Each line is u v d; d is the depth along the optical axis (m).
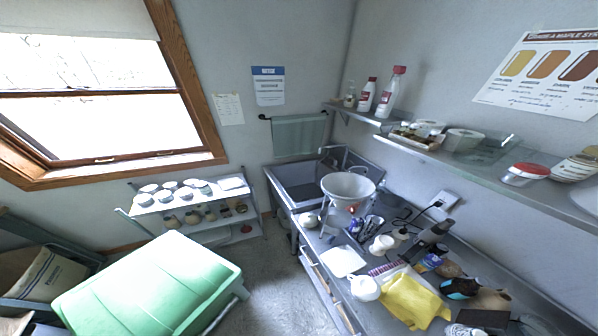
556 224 0.554
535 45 0.483
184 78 0.878
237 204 1.486
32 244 1.276
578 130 0.468
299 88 1.123
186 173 1.287
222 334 1.163
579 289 0.555
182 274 0.769
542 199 0.394
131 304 0.669
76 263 1.364
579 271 0.543
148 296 0.697
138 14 0.744
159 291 0.714
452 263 0.749
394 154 1.000
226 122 1.119
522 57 0.509
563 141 0.494
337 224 0.980
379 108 0.854
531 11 0.473
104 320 0.630
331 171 1.412
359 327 0.626
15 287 0.977
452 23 0.616
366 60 0.965
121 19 0.739
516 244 0.655
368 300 0.613
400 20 0.756
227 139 1.206
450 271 0.728
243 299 1.083
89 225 1.325
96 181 1.093
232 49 0.874
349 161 1.353
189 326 0.670
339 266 0.772
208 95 0.981
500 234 0.688
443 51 0.662
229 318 1.235
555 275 0.591
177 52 0.803
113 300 0.679
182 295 0.714
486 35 0.556
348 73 1.108
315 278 1.261
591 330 0.545
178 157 1.246
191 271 0.782
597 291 0.525
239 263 1.569
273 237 1.807
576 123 0.467
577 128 0.468
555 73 0.470
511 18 0.504
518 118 0.553
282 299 1.341
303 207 1.068
